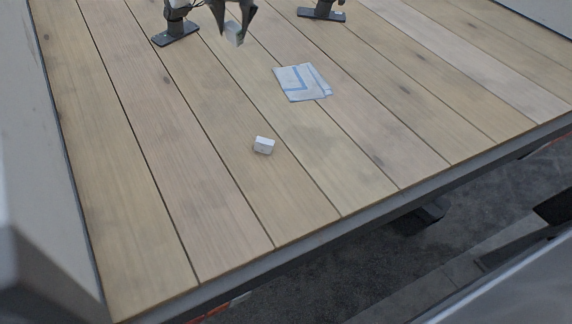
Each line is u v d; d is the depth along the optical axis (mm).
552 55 1172
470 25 1286
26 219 359
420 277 1543
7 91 479
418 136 920
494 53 1172
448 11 1350
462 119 961
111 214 749
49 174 569
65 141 879
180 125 922
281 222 744
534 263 667
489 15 1337
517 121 961
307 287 1504
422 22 1292
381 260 1590
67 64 1083
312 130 922
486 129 938
